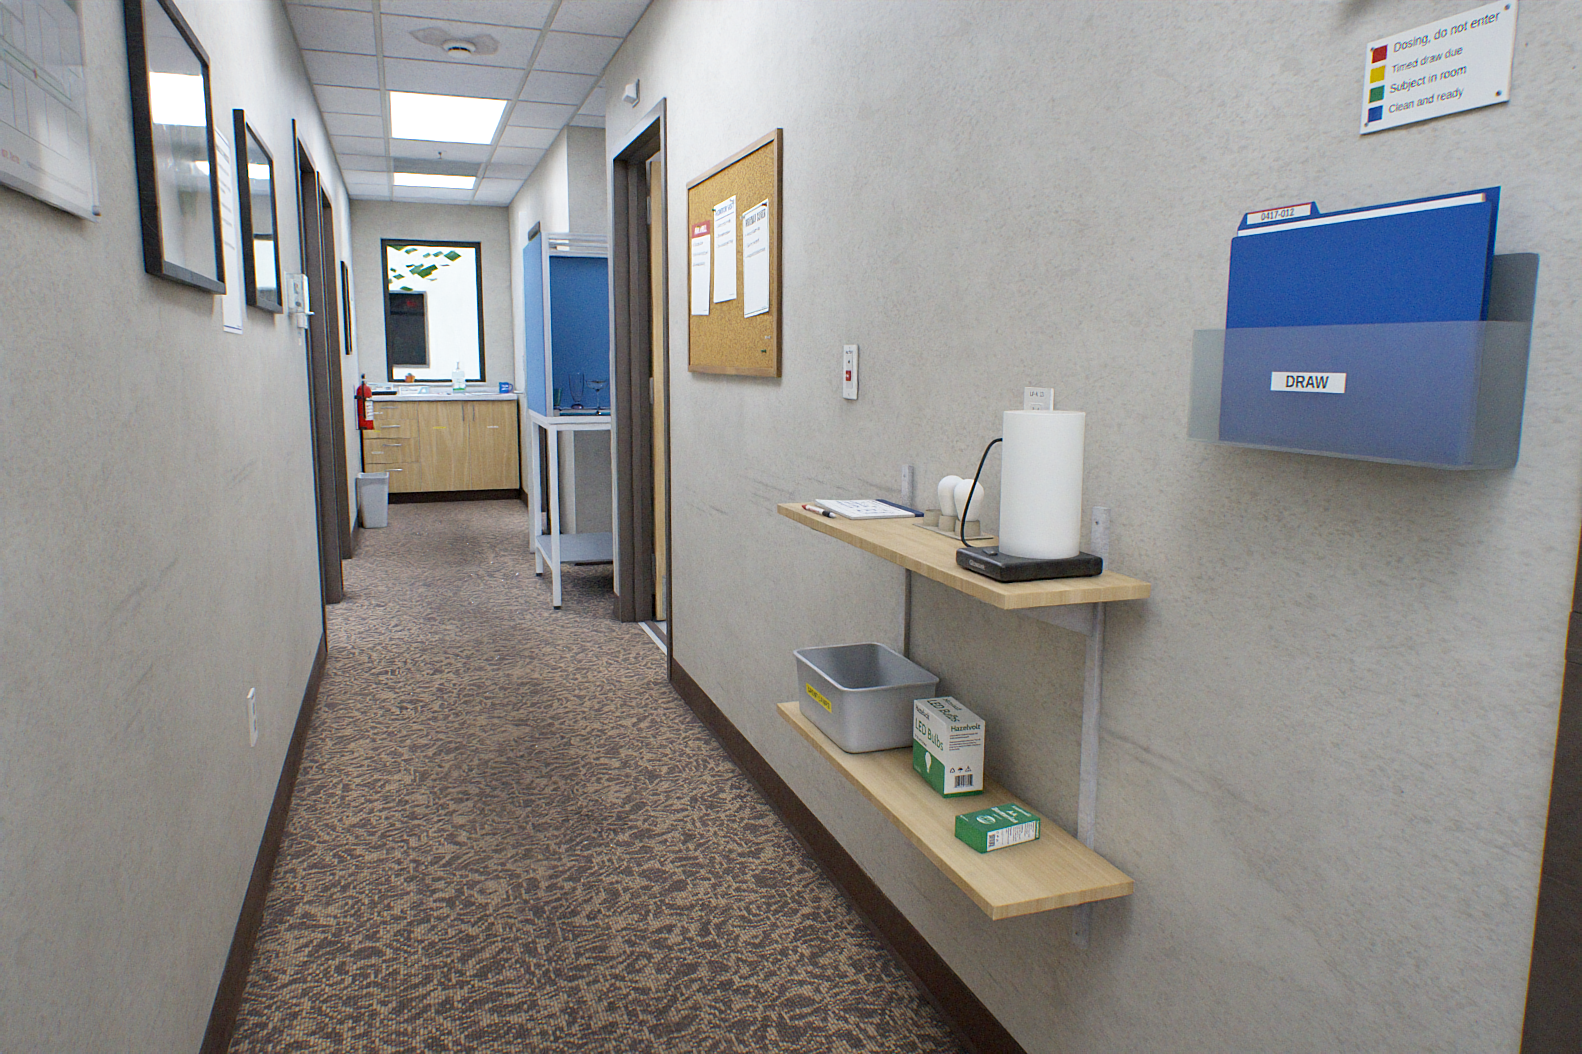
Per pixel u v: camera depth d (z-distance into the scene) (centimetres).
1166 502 133.9
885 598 215.2
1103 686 148.0
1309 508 112.7
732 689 323.4
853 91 218.9
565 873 251.1
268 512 284.3
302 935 223.8
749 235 284.7
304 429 395.0
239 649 227.6
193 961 169.7
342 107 543.0
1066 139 150.4
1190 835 132.5
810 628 257.0
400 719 356.7
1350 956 110.2
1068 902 138.1
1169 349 132.1
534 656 432.1
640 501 480.2
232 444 231.1
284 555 315.2
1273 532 117.5
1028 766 167.2
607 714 362.6
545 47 435.6
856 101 217.7
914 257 196.4
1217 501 125.5
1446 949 99.8
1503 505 92.6
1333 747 111.1
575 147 586.8
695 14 328.6
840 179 227.4
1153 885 139.7
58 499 115.1
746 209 286.5
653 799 293.3
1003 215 166.9
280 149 357.6
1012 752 171.6
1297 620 114.9
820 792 255.5
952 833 154.9
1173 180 130.1
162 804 154.4
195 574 185.5
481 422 878.6
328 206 605.8
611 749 330.4
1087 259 147.0
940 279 187.3
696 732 345.6
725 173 303.2
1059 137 152.0
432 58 452.3
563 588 558.6
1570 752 87.0
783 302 264.7
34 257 111.2
